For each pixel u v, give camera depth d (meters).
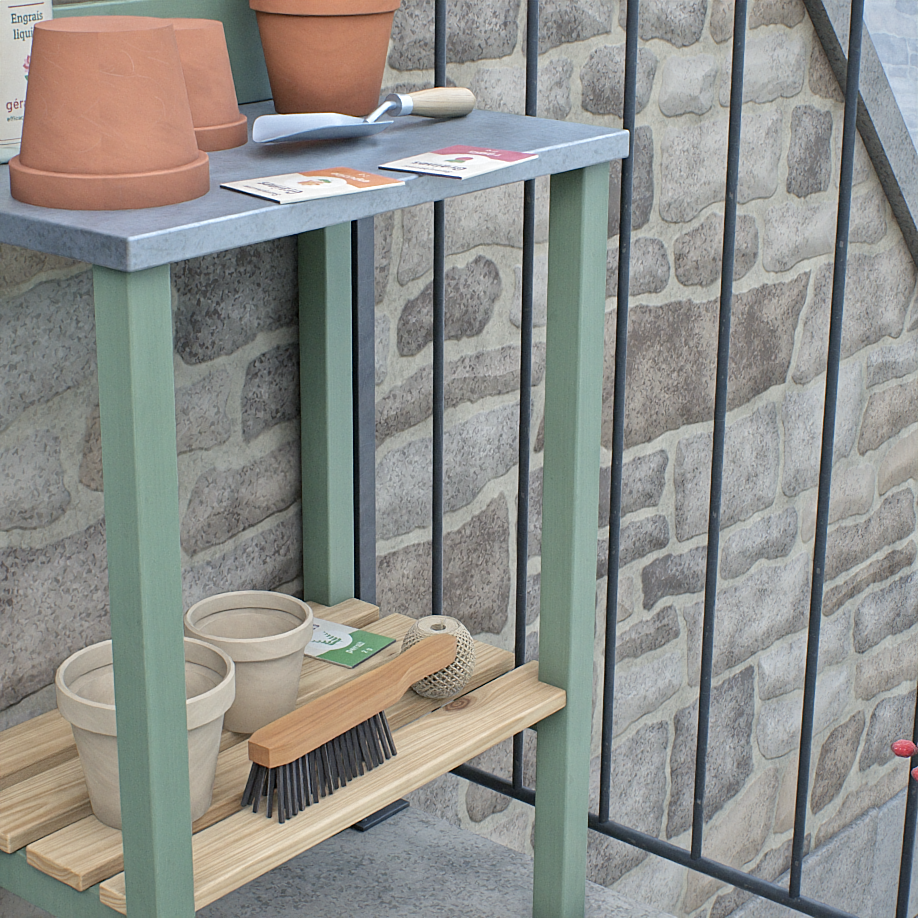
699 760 1.943
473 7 2.188
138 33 1.439
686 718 2.894
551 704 1.930
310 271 2.031
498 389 2.373
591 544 1.917
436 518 2.092
